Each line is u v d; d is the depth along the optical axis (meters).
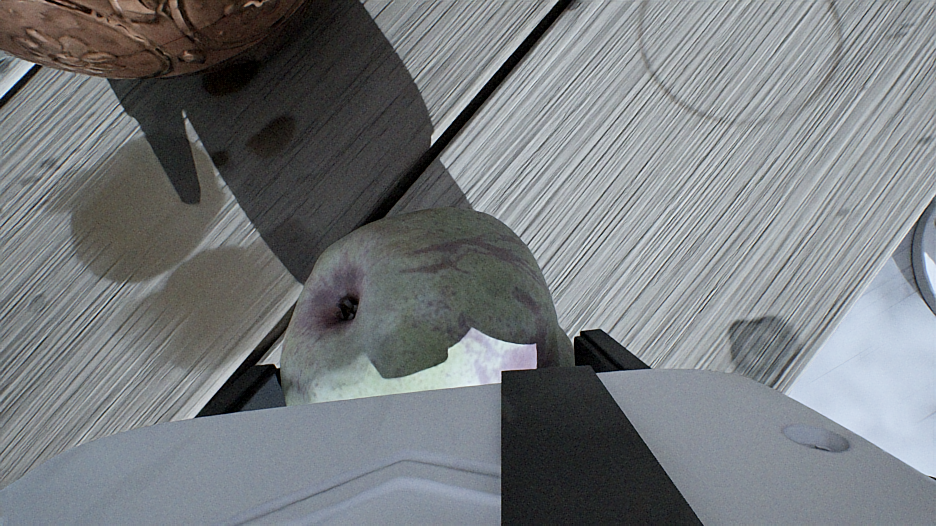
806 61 0.187
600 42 0.193
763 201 0.178
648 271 0.177
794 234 0.176
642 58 0.191
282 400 0.132
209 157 0.194
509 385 0.066
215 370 0.179
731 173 0.181
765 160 0.181
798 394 0.345
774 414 0.056
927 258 0.347
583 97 0.189
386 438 0.056
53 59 0.125
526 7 0.197
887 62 0.185
